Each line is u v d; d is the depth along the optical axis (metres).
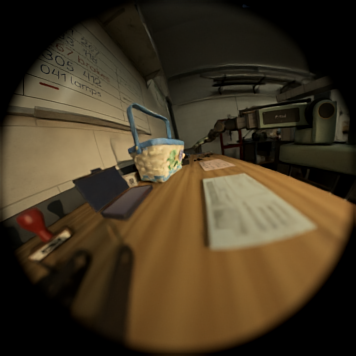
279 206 0.057
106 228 0.089
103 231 0.083
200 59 1.549
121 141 0.436
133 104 0.149
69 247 0.050
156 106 1.131
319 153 0.099
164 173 0.209
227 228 0.062
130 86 0.476
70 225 0.092
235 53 1.201
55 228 0.078
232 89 1.820
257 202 0.076
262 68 1.141
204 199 0.118
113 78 0.302
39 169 0.087
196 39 1.176
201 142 0.526
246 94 1.688
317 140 0.099
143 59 0.477
